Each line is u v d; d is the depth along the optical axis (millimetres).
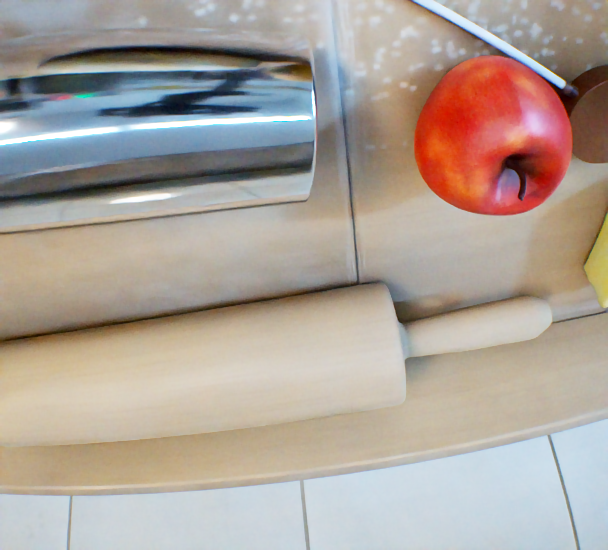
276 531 373
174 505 395
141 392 305
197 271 326
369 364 296
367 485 387
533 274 360
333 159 268
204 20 205
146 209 184
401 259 334
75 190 169
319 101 241
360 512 374
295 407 306
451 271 348
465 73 204
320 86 235
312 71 172
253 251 317
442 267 344
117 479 380
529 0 203
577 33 216
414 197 293
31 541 382
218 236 304
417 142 228
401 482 384
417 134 228
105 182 169
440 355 411
